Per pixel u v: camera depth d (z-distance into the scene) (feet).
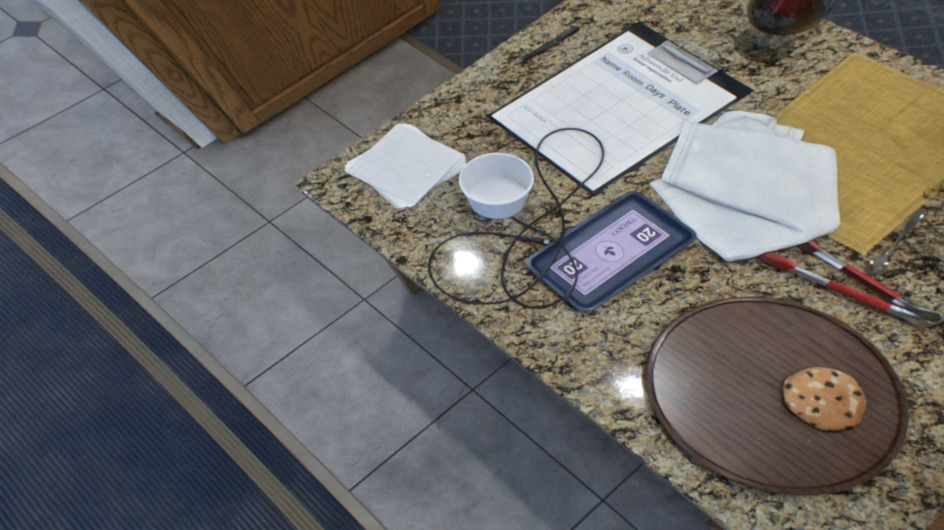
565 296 2.687
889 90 3.077
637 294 2.735
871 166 2.914
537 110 3.172
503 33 6.601
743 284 2.721
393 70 6.500
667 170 2.953
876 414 2.428
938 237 2.753
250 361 5.275
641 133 3.068
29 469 5.047
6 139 6.434
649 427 2.499
